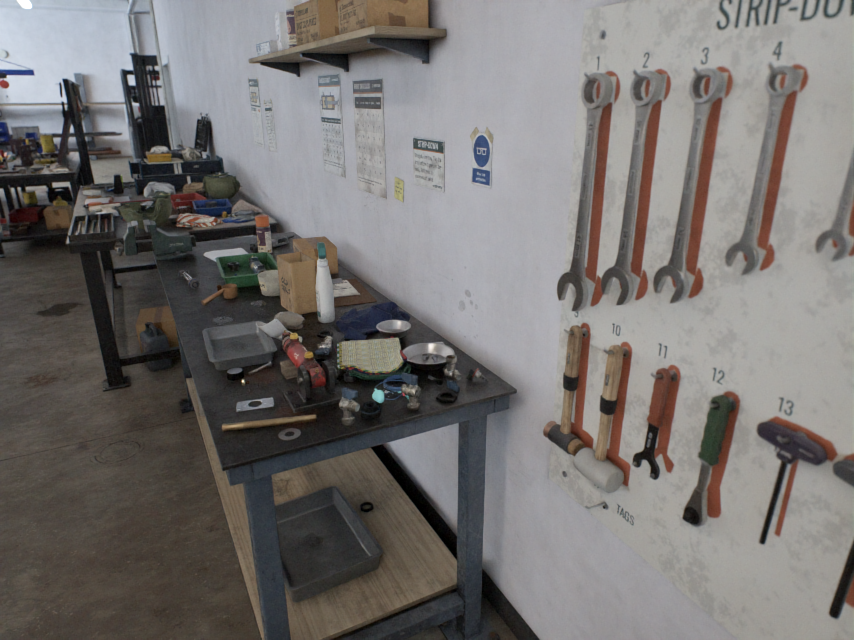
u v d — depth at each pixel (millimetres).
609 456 1304
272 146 3705
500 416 1764
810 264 847
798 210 849
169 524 2417
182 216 3518
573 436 1347
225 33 4428
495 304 1684
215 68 5050
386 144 2169
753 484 991
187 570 2182
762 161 849
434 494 2318
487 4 1482
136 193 4768
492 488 1884
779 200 872
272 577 1466
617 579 1405
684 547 1152
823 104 796
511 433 1724
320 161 2899
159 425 3146
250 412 1460
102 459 2855
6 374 3742
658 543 1214
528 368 1590
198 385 1599
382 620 1967
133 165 4791
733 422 1006
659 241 1082
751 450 984
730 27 894
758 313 931
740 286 951
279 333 1760
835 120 787
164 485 2660
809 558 924
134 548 2290
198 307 2191
